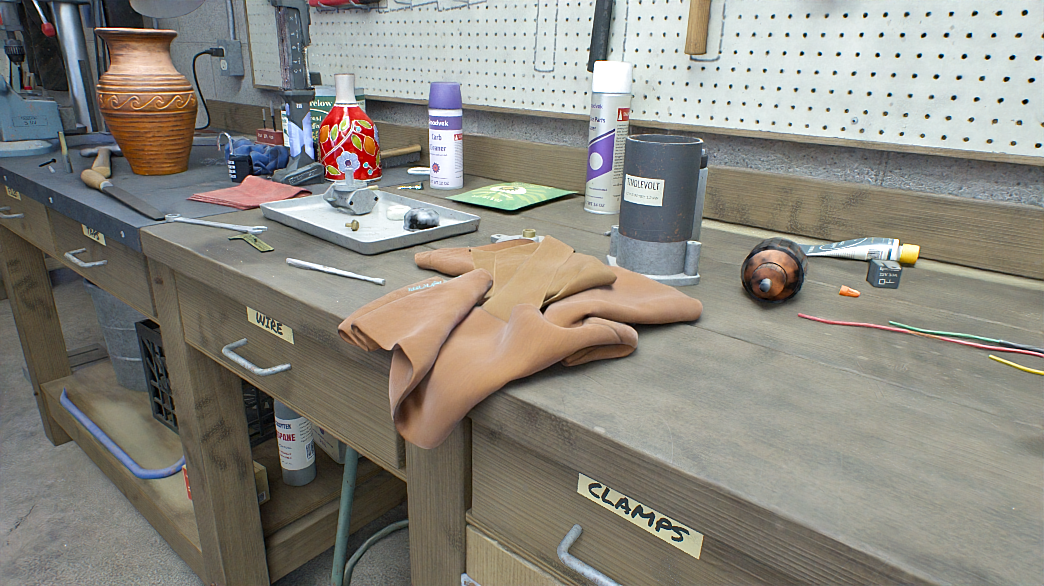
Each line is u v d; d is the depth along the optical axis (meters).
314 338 0.700
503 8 1.278
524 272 0.699
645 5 1.087
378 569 1.532
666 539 0.490
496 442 0.593
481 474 0.620
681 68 1.074
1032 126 0.801
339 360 0.738
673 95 1.095
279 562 1.342
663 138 0.792
